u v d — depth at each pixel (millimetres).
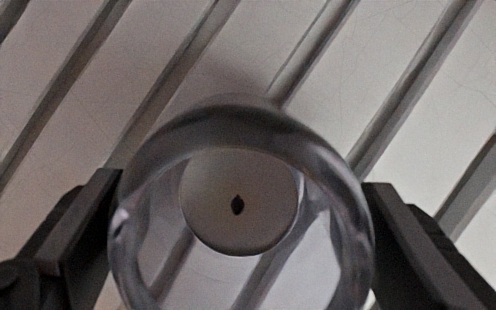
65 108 159
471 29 138
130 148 166
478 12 138
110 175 98
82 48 167
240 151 118
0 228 160
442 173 136
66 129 158
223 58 151
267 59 149
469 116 136
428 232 79
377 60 143
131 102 155
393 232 73
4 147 162
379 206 82
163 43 155
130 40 157
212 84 151
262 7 150
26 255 75
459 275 68
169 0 156
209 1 153
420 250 68
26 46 164
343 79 144
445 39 146
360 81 143
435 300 59
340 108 143
